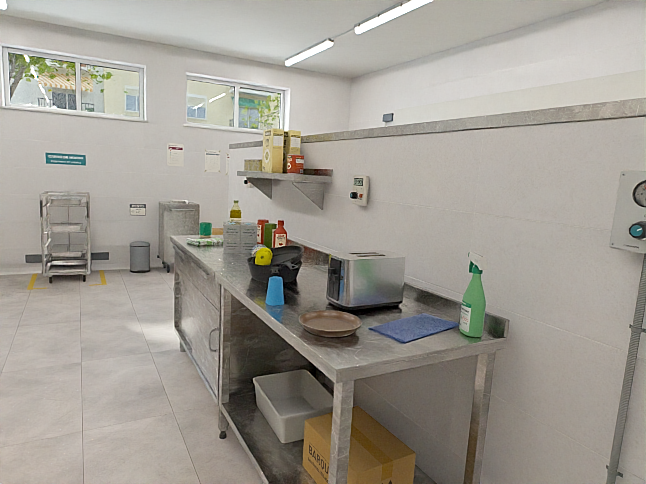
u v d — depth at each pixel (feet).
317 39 16.630
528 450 4.756
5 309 13.112
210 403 8.514
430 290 6.033
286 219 10.169
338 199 8.114
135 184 18.744
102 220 18.357
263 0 13.136
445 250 5.769
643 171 3.531
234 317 7.386
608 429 4.025
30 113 16.617
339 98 22.724
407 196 6.410
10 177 16.632
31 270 17.429
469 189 5.392
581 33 12.446
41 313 12.945
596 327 4.098
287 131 9.077
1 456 6.673
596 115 4.031
